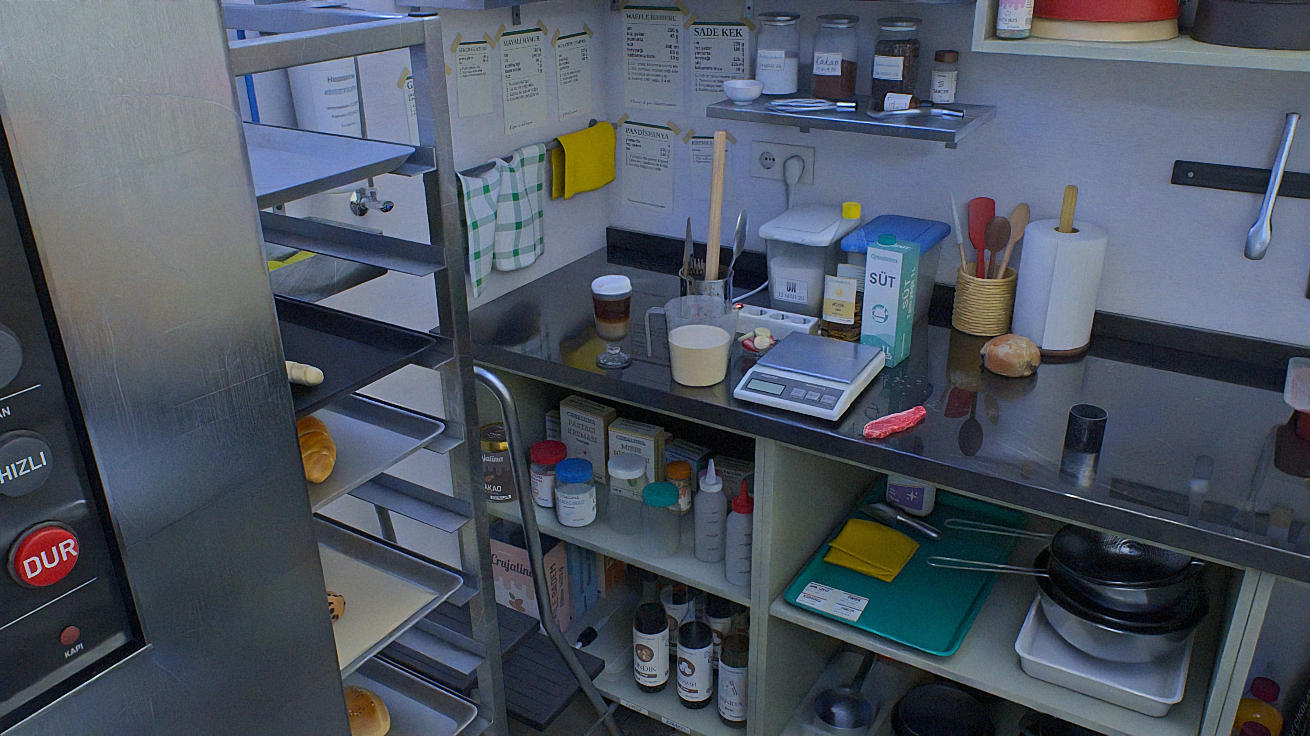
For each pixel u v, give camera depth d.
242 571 0.474
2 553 0.388
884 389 1.844
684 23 2.306
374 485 1.306
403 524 2.193
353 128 1.692
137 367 0.408
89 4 0.362
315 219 1.799
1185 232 1.920
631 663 2.361
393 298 2.026
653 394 1.867
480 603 1.291
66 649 0.418
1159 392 1.817
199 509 0.447
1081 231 1.919
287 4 1.647
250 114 1.666
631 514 2.230
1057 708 1.686
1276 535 1.414
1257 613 1.451
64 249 0.374
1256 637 1.464
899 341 1.916
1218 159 1.848
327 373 1.108
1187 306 1.965
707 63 2.311
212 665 0.471
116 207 0.386
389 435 1.201
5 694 0.401
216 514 0.455
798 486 1.935
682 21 2.306
